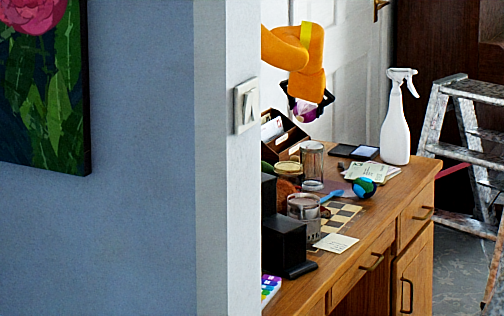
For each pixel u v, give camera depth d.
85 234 1.965
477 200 4.589
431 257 3.494
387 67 4.865
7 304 2.095
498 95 4.141
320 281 2.614
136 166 1.879
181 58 1.794
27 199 2.024
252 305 1.968
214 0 1.772
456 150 4.194
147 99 1.844
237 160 1.865
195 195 1.825
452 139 4.784
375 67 4.725
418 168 3.388
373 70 4.705
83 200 1.954
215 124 1.811
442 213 4.196
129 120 1.871
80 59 1.874
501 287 3.314
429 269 3.483
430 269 3.493
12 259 2.069
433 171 3.377
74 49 1.877
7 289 2.089
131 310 1.938
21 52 1.941
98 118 1.906
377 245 2.987
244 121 1.847
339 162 3.390
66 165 1.930
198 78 1.789
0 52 1.967
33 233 2.030
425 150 4.260
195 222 1.834
